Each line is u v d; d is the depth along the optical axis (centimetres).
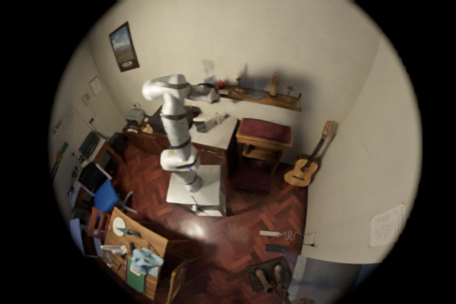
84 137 127.4
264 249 129.7
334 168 115.6
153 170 196.0
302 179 154.7
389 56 28.9
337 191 99.2
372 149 62.4
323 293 69.2
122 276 44.5
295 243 131.3
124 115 207.1
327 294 65.2
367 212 51.4
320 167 149.3
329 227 90.1
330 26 49.1
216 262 120.4
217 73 110.6
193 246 132.0
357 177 75.2
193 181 85.0
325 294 66.5
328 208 105.0
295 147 163.2
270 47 80.6
